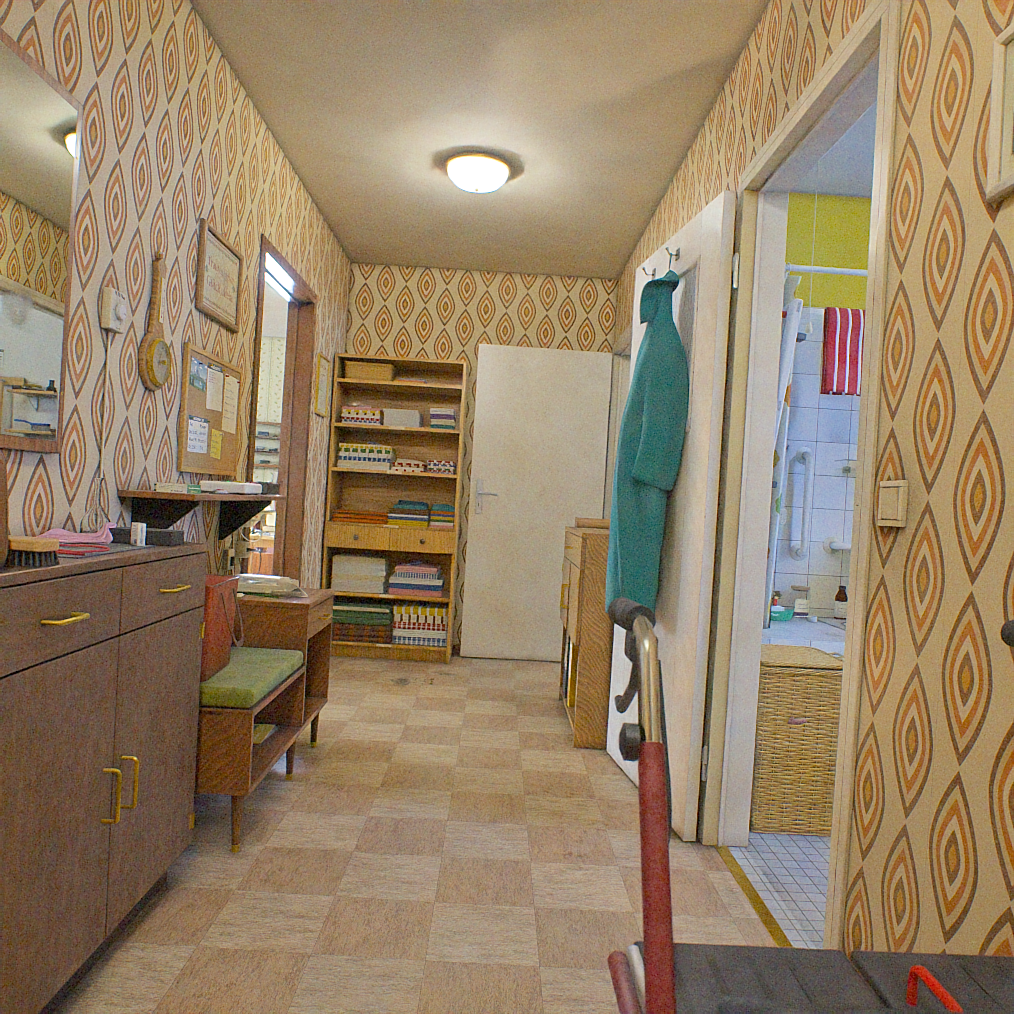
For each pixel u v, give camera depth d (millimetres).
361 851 2196
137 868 1668
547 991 1610
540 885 2062
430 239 4522
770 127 2165
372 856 2169
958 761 1134
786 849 2375
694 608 2402
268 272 3589
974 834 1084
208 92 2583
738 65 2523
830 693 2469
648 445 2595
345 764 2892
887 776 1332
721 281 2363
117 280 2066
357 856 2164
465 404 4898
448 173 3521
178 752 1863
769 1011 449
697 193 3000
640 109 2893
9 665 1179
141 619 1624
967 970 766
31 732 1246
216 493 2390
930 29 1329
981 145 1164
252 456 3267
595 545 3252
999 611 1063
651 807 673
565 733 3456
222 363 2833
